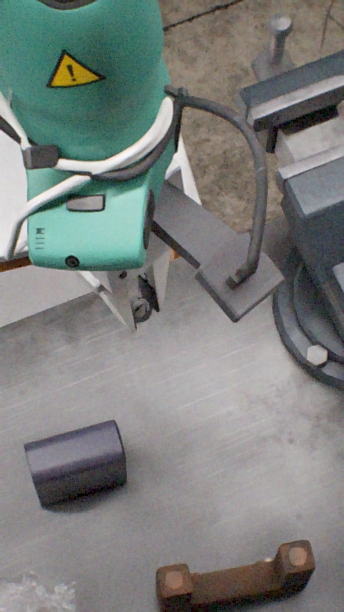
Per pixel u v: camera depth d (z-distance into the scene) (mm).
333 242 1263
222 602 1255
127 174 776
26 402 1341
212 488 1314
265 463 1322
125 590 1281
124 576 1286
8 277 2009
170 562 1290
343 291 1266
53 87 721
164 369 1353
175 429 1333
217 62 2496
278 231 1403
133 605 1277
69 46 696
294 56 2501
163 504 1308
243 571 1254
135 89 740
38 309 1993
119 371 1352
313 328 1336
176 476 1317
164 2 2537
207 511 1306
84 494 1311
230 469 1320
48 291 2002
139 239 783
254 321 1370
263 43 2509
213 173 2423
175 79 2484
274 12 2531
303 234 1259
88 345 1361
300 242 1279
